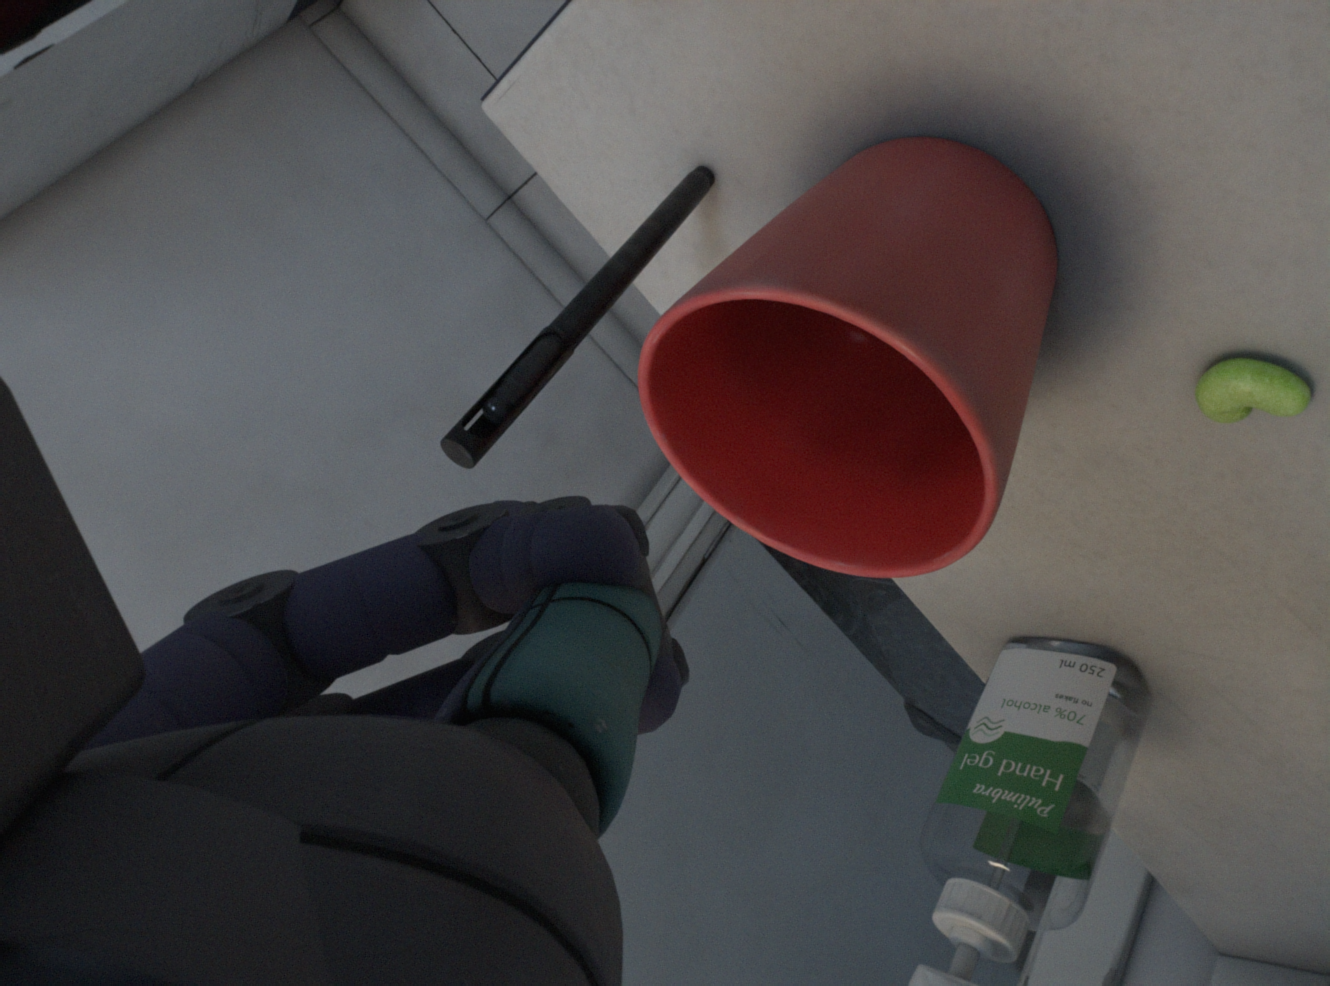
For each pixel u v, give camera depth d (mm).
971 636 474
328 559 1558
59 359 1398
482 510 110
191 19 1319
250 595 102
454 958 51
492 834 58
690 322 289
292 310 1591
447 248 1762
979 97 284
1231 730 426
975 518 267
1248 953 556
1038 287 279
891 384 345
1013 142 288
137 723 86
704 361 313
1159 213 281
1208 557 363
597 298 315
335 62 1703
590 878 62
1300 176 255
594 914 60
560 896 58
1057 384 342
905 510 311
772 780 1788
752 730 1782
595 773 80
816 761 1852
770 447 332
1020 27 264
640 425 1931
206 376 1503
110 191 1470
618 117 357
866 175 282
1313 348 286
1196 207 275
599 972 58
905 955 1895
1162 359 314
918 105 295
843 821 1864
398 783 59
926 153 288
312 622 101
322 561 1552
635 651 93
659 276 405
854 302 235
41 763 50
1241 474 330
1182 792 477
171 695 89
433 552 104
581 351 1883
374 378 1648
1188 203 275
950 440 317
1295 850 464
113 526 1401
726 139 339
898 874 1918
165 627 1417
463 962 51
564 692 79
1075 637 435
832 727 1888
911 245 253
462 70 1674
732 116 332
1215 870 512
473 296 1775
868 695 1953
